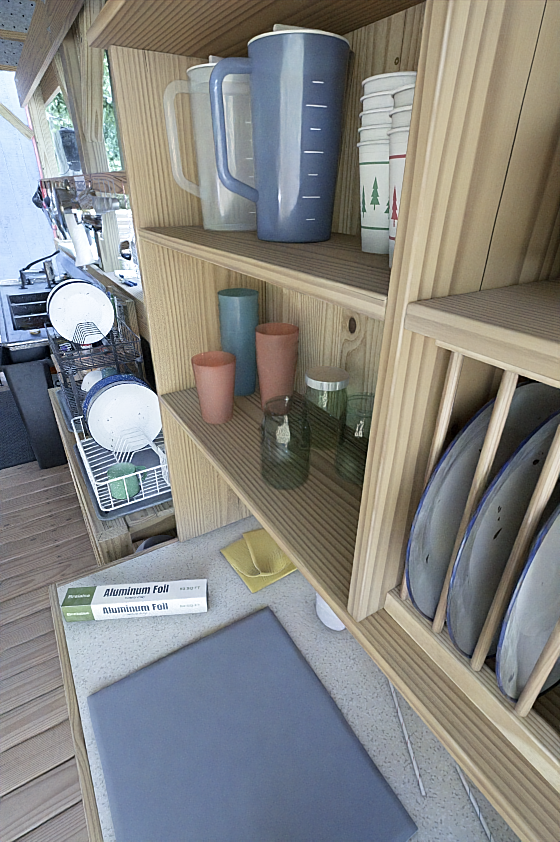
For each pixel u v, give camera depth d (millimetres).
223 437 796
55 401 1967
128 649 907
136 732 762
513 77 259
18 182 5242
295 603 1009
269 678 848
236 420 854
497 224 306
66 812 1382
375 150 449
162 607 966
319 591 508
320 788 694
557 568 362
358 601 444
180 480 1087
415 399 344
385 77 416
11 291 4153
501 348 241
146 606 959
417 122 251
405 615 442
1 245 5416
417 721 787
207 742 752
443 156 257
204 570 1094
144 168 759
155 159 761
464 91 245
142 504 1328
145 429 1554
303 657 884
